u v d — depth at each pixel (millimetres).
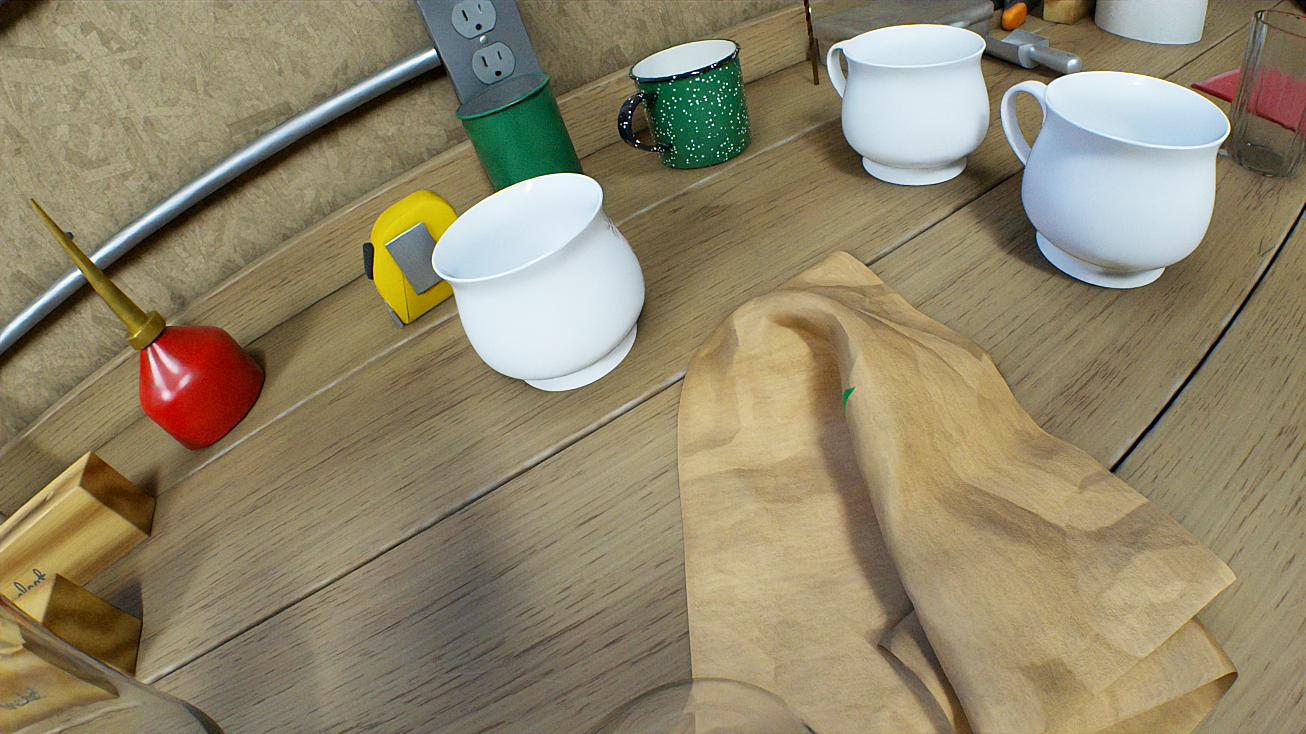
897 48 341
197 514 298
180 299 407
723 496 213
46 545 249
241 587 246
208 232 394
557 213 300
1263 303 199
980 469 174
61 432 375
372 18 375
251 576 250
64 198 314
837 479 207
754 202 372
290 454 314
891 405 171
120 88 302
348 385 349
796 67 547
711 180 410
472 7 363
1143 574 128
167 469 343
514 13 380
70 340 365
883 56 346
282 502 285
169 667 218
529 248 318
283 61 359
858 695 151
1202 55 388
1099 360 212
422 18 383
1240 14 448
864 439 171
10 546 233
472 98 391
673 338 296
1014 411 200
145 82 311
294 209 424
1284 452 152
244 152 365
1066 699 109
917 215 317
